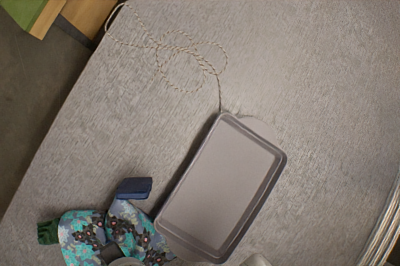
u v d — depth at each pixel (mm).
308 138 664
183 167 658
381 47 722
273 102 694
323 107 684
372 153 636
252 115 687
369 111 672
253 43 736
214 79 714
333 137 660
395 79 691
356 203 598
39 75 1437
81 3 1327
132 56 733
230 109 693
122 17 761
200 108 696
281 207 617
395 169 611
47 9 729
